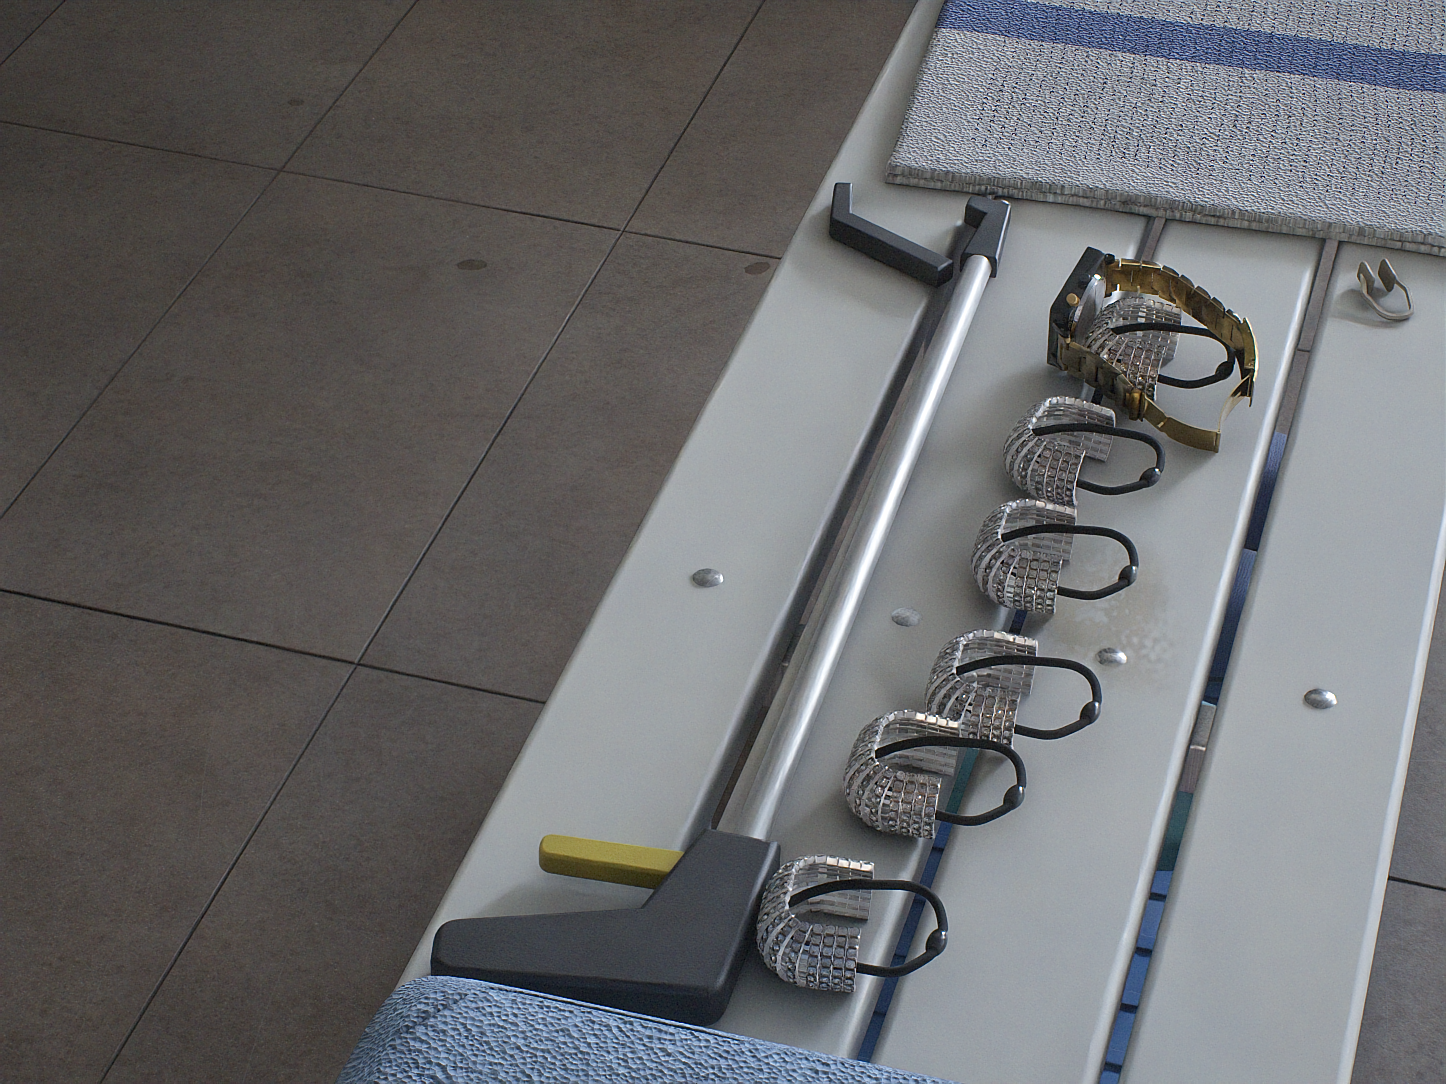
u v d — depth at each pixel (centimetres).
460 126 279.6
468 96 283.9
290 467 238.1
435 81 285.9
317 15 295.2
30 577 226.5
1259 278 175.3
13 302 254.9
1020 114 187.1
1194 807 140.3
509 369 249.5
